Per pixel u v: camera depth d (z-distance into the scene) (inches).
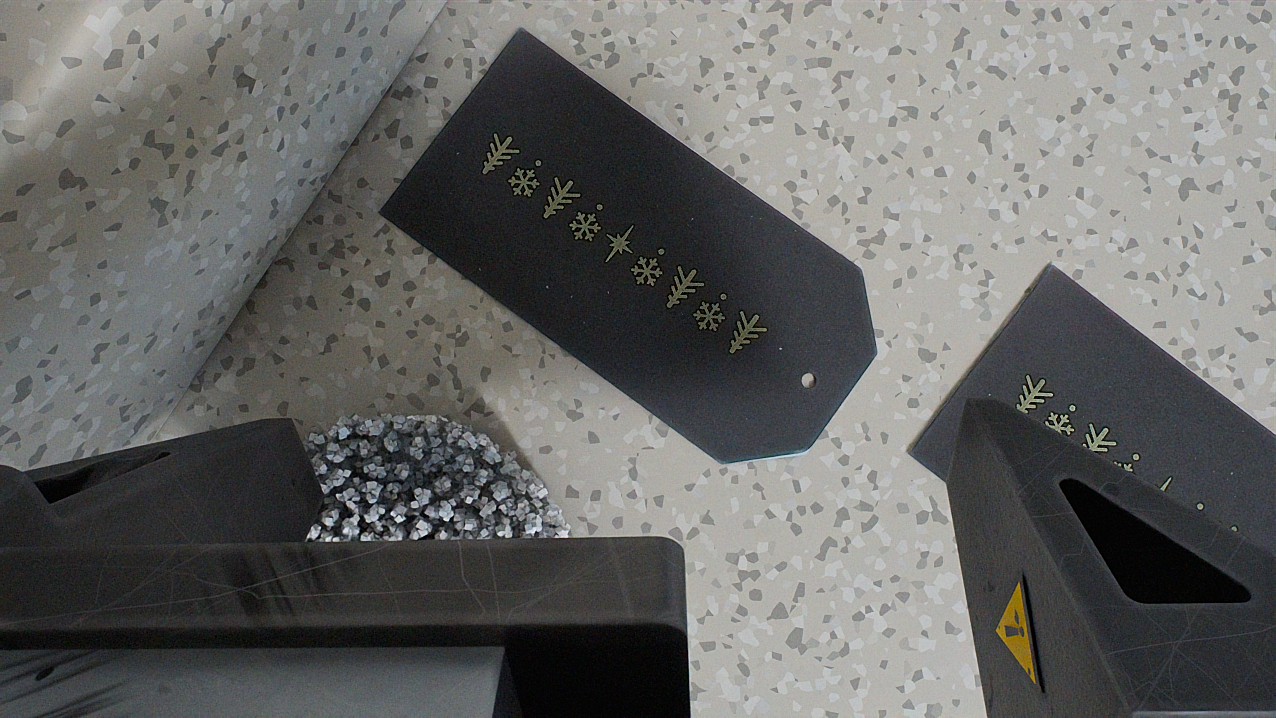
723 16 6.48
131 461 3.69
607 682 2.10
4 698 2.00
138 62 3.99
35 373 4.57
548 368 6.26
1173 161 6.38
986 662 3.96
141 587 2.14
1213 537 3.24
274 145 5.41
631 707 2.18
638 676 2.08
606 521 6.16
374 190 6.38
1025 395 6.21
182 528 3.41
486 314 6.29
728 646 6.09
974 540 4.07
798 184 6.37
